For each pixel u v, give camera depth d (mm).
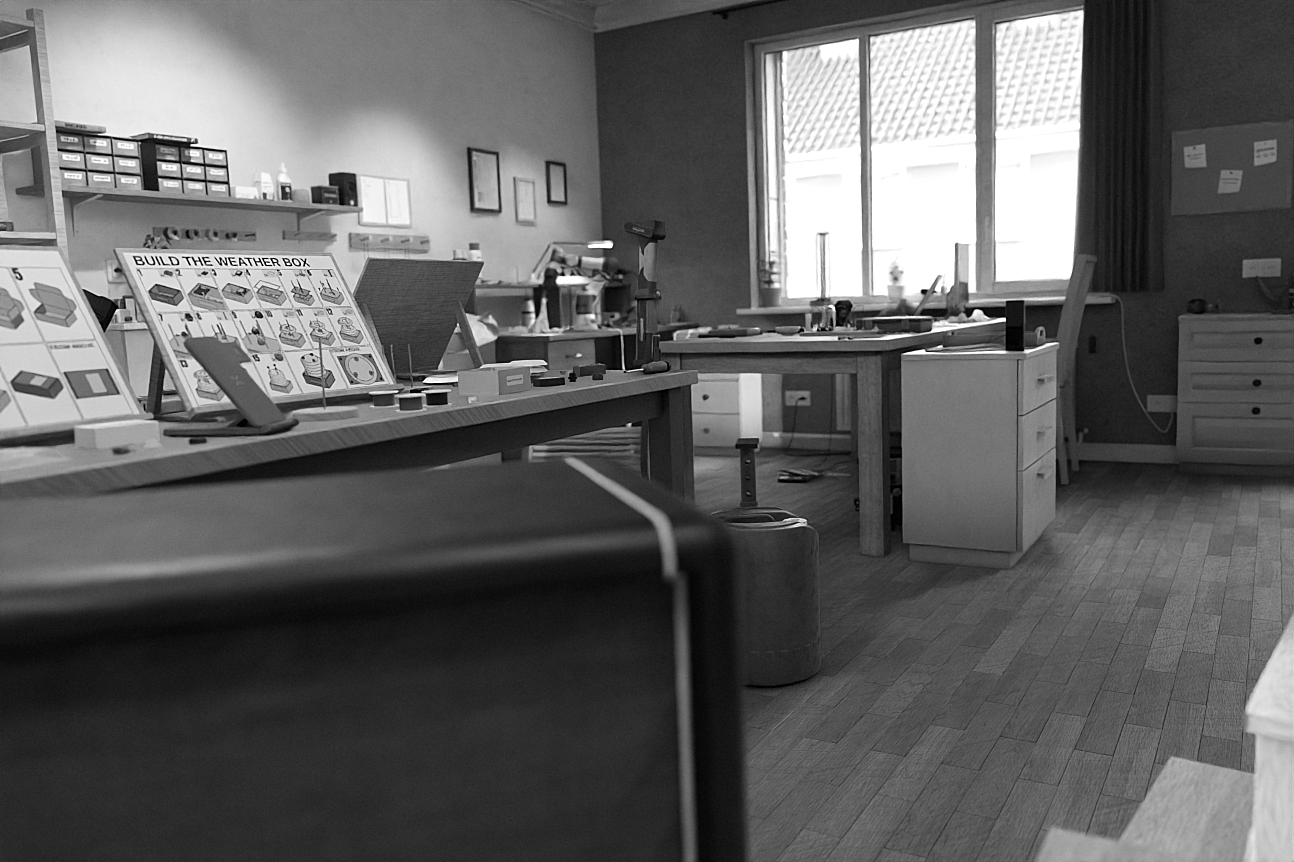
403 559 580
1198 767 1437
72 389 1504
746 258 6300
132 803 578
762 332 4553
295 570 564
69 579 542
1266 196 4892
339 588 566
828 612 3003
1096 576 3264
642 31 6471
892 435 5970
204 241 4282
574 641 637
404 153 5245
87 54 3841
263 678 589
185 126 4193
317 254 2027
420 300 2528
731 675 636
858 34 5912
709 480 5274
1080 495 4531
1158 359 5219
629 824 660
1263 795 1047
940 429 3433
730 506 4592
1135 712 2219
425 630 611
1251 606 2905
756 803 1885
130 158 3875
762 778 1982
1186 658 2525
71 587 538
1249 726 1029
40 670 558
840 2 5817
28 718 559
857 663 2579
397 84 5190
